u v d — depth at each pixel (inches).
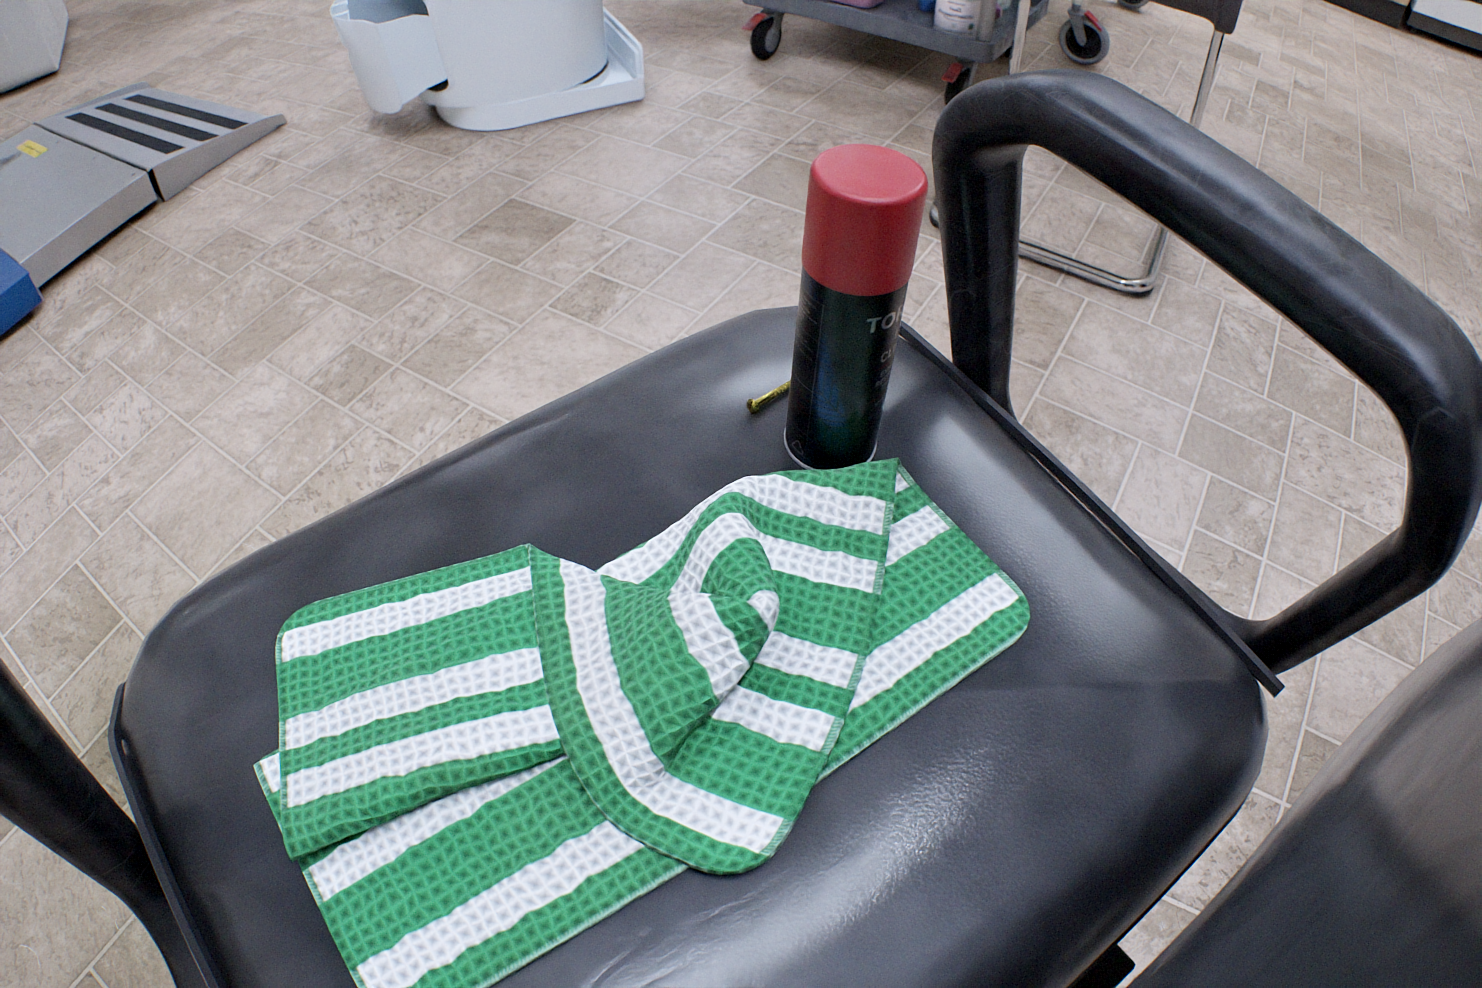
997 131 14.94
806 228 13.25
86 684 34.39
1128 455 43.44
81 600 37.35
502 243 54.90
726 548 14.03
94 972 26.10
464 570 15.15
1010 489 16.78
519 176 60.22
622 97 66.66
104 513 40.94
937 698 13.64
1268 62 81.54
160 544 39.71
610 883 11.68
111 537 39.92
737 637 12.82
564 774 12.76
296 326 50.19
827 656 13.97
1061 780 12.95
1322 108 74.78
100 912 27.69
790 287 51.69
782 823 12.14
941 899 11.93
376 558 15.61
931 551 15.41
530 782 12.65
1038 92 13.95
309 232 56.80
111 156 62.84
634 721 12.54
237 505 41.35
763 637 13.00
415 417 45.11
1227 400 46.15
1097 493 41.85
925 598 14.77
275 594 15.04
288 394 46.40
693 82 69.65
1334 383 47.39
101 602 37.34
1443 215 62.76
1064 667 14.01
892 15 66.82
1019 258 53.98
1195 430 44.62
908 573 15.09
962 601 14.73
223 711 13.45
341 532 16.16
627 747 12.41
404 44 57.47
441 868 11.70
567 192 58.63
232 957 11.15
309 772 12.30
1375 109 76.85
